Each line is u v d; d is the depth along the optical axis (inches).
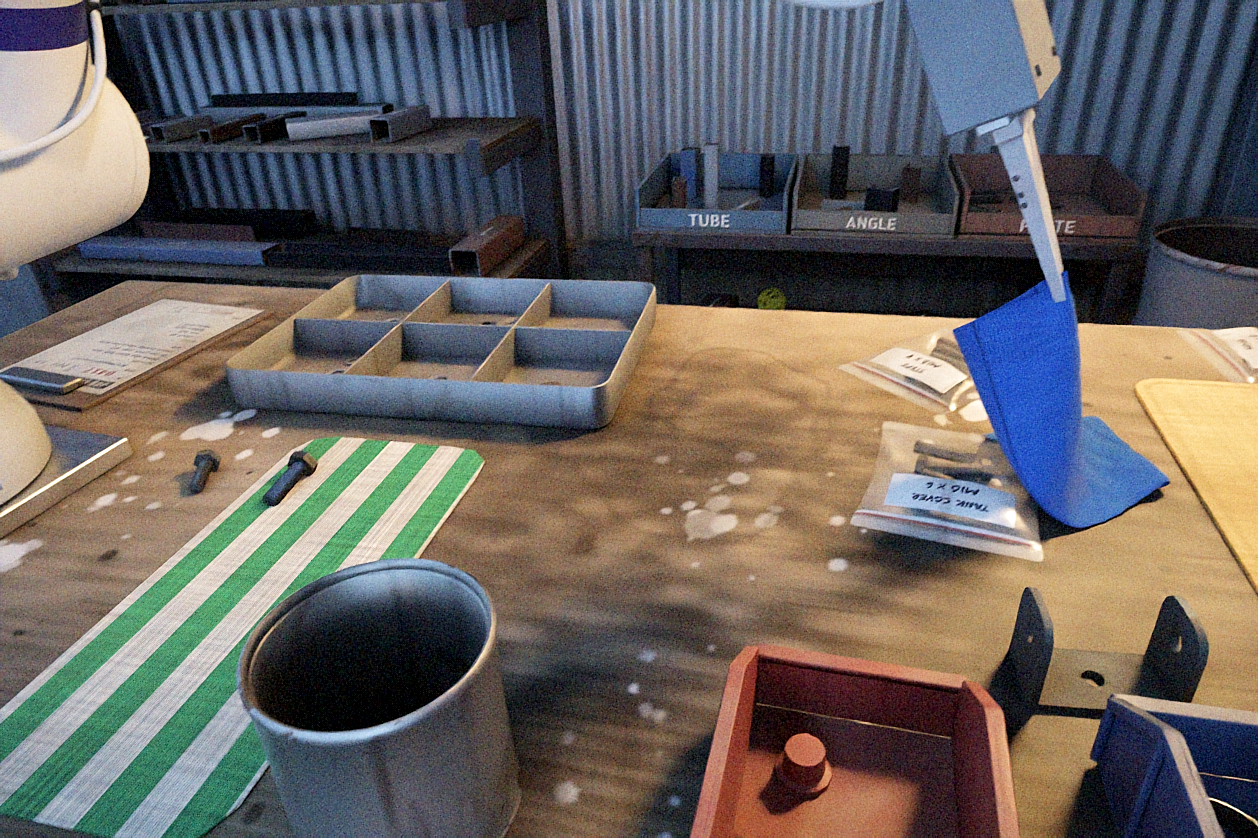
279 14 112.04
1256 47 89.16
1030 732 15.66
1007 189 95.45
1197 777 11.36
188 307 37.31
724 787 12.02
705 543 21.09
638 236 90.28
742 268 109.40
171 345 33.54
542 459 24.97
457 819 13.13
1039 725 15.79
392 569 14.82
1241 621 17.95
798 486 23.14
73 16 23.79
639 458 24.78
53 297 112.38
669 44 102.14
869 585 19.44
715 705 16.57
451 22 81.08
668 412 27.19
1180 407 25.80
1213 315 65.16
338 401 27.64
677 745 15.77
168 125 96.23
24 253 24.97
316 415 28.11
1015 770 14.98
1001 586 19.22
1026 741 15.49
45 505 23.61
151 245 106.65
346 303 35.64
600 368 29.99
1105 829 13.92
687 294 117.47
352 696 15.59
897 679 15.11
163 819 14.78
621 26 102.41
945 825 13.94
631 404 27.79
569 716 16.48
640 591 19.61
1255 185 91.37
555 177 106.41
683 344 31.90
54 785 15.50
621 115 107.38
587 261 113.98
